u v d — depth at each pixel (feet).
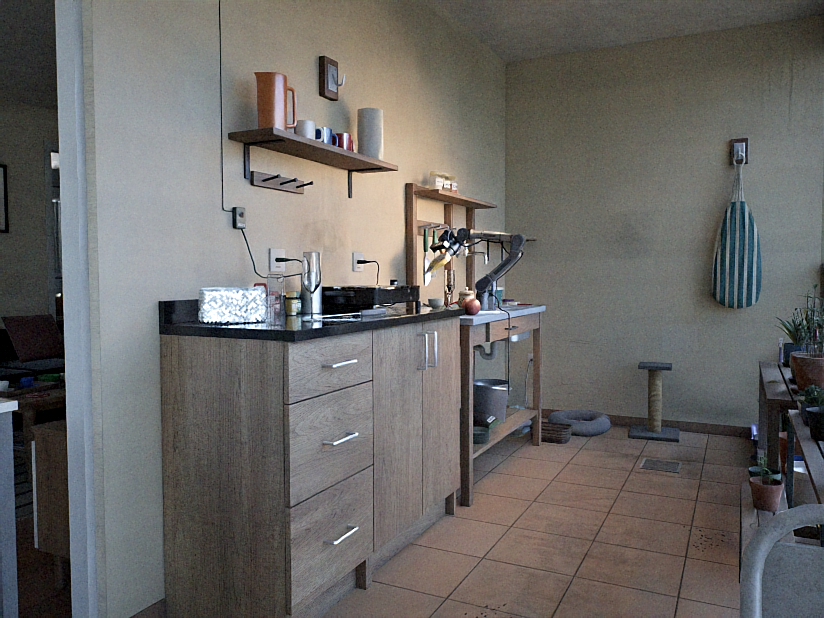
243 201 7.483
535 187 15.447
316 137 8.186
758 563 2.436
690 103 13.891
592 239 14.914
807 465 5.047
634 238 14.509
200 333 6.179
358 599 6.960
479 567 7.711
